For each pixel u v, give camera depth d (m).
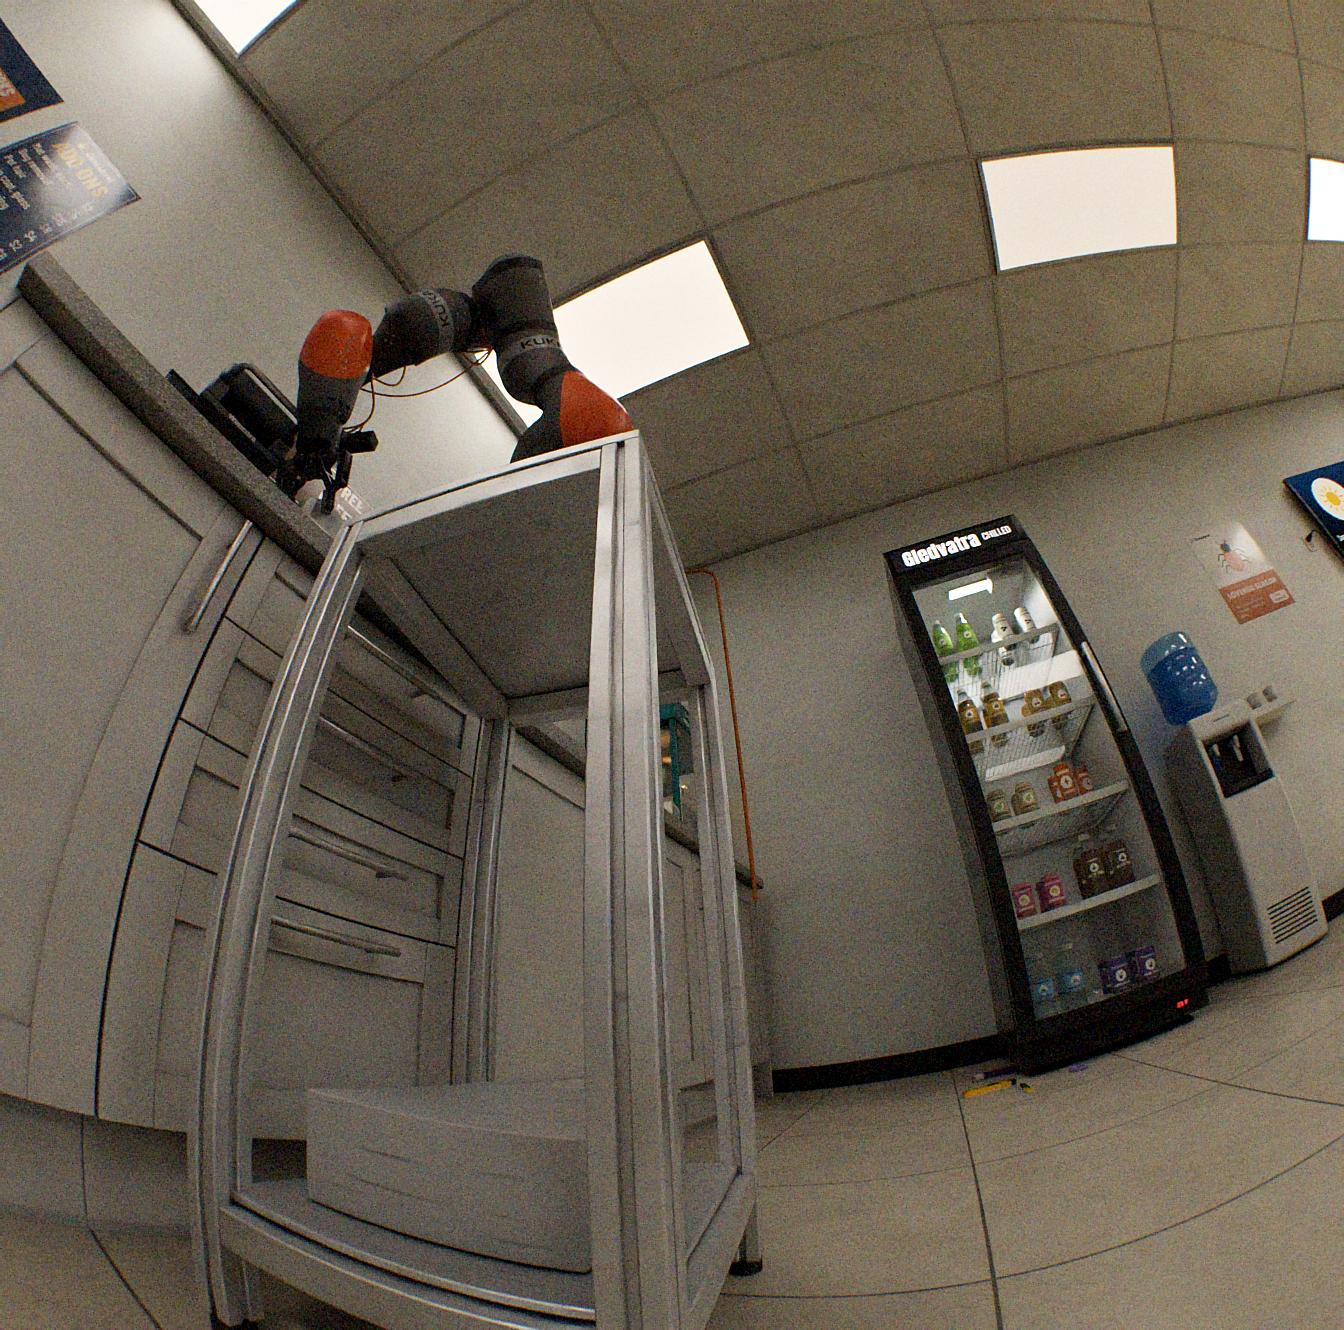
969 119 1.388
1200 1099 0.453
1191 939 1.031
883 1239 0.426
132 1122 0.254
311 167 1.442
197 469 0.539
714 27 1.187
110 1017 0.290
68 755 0.344
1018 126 1.359
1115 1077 0.792
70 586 0.372
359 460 1.606
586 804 0.333
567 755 1.179
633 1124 0.224
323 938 0.526
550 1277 0.211
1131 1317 0.120
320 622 0.513
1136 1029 1.011
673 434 2.770
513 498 0.556
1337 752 1.329
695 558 3.503
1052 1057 1.094
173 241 0.911
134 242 0.787
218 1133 0.239
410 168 1.561
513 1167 0.269
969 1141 0.735
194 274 1.000
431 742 0.856
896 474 2.987
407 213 1.721
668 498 3.112
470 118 1.432
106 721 0.393
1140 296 1.887
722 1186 0.404
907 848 2.184
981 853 1.475
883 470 2.966
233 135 1.050
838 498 3.135
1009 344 2.265
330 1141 0.288
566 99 1.419
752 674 2.986
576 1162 0.266
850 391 2.563
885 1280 0.324
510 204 1.764
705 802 0.744
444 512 0.563
